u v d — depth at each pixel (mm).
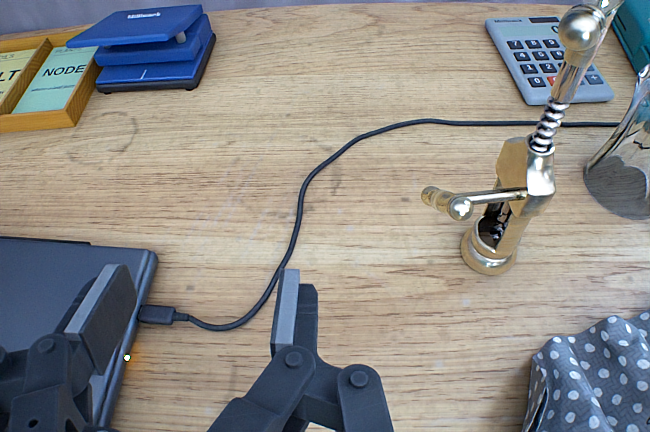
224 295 286
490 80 388
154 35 346
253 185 337
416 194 321
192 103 398
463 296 273
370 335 264
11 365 121
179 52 392
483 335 257
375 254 295
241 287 288
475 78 391
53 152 378
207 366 259
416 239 299
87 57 448
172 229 319
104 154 370
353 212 316
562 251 285
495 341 255
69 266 280
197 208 328
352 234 305
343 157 346
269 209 323
